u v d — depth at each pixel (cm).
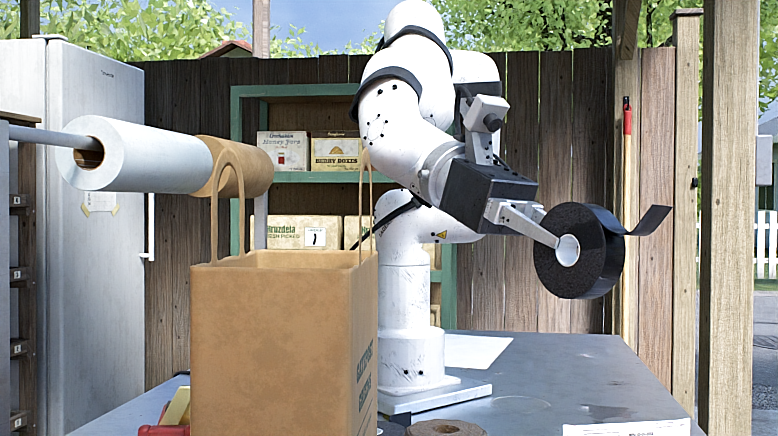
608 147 312.6
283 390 56.1
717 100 157.4
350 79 329.7
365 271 65.4
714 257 158.1
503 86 319.1
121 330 292.4
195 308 56.5
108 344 282.8
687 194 306.8
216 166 63.0
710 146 159.0
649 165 310.1
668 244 309.5
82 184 87.9
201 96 340.9
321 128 323.8
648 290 311.1
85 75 265.7
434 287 317.2
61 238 252.5
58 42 250.9
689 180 306.5
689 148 306.3
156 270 346.1
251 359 56.3
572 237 64.3
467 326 323.5
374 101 80.7
